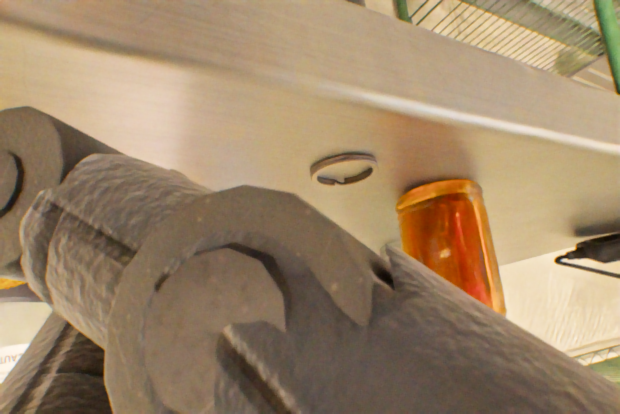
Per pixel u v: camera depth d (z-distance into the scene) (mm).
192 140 165
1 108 130
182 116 148
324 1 155
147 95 134
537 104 217
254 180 210
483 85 196
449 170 239
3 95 125
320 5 154
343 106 157
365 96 157
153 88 131
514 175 266
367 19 165
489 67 202
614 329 1367
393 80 166
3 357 377
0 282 176
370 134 181
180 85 132
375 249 425
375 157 205
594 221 461
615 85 698
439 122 181
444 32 1227
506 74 208
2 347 378
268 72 137
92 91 128
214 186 210
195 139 164
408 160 215
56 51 111
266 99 145
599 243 512
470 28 1300
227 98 142
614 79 698
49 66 116
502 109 200
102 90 129
